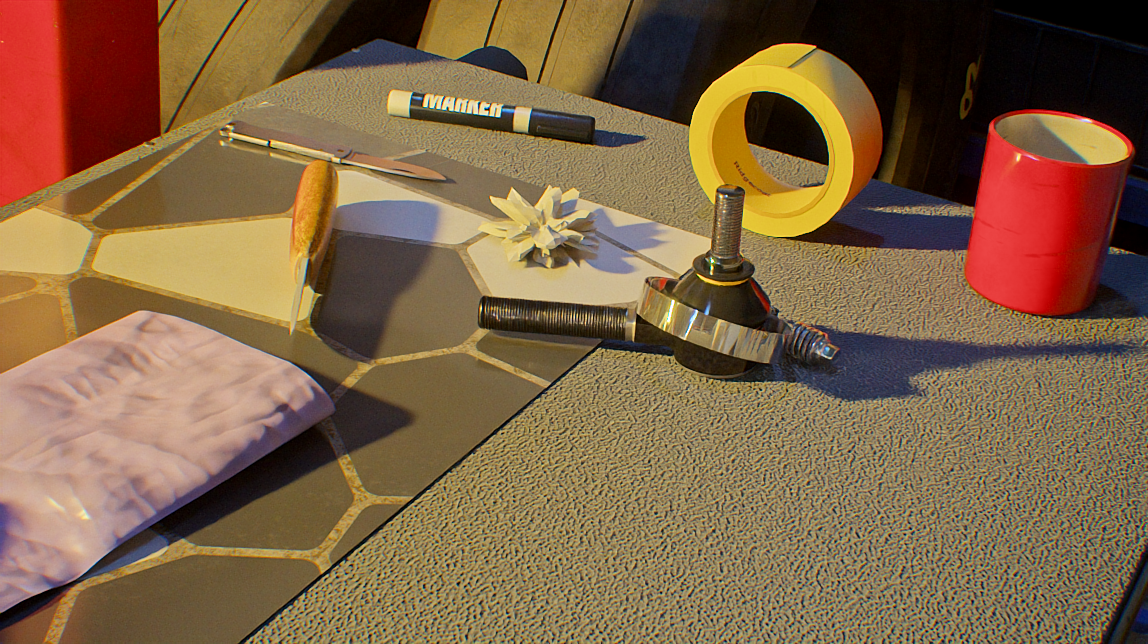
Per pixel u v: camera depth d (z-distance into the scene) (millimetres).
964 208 1172
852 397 941
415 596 758
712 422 905
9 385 841
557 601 765
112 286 968
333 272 1006
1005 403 951
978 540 836
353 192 1101
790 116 2511
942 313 1036
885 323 1018
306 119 1194
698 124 1100
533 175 1152
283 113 1199
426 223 1073
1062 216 1011
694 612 767
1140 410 959
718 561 801
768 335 915
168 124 1751
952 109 2291
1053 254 1022
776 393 937
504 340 957
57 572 744
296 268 970
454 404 895
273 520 795
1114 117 3046
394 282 1003
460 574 775
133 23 1244
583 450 871
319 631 732
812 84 1054
